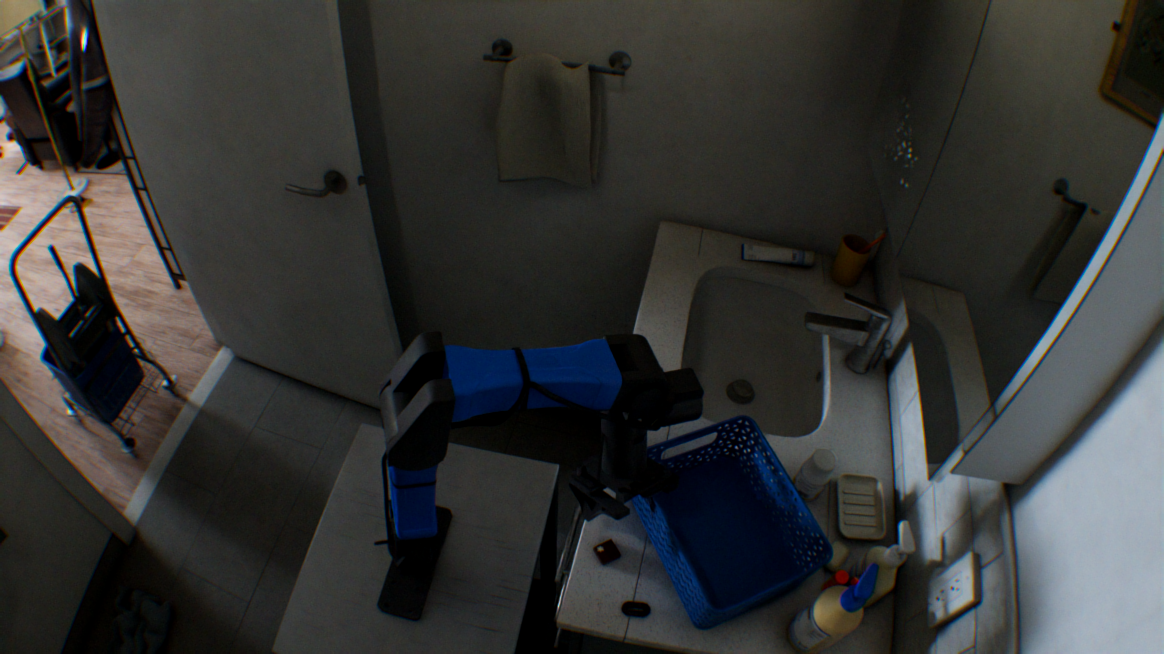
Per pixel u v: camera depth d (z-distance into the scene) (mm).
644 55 1155
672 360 1151
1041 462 550
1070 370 448
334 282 1622
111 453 1843
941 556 736
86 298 1624
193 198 1550
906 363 1056
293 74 1137
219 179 1454
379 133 1439
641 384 669
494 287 1759
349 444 1975
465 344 1982
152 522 1687
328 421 2029
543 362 643
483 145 1409
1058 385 465
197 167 1444
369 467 1027
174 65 1186
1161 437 346
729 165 1300
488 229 1603
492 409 638
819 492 940
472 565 923
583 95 1165
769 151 1247
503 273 1709
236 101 1231
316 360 1970
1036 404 491
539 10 1125
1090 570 405
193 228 1659
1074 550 444
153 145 1429
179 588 1552
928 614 686
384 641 826
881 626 810
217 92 1223
